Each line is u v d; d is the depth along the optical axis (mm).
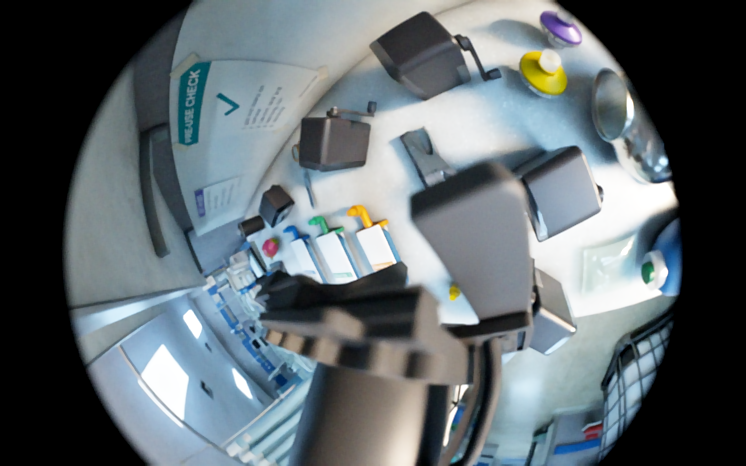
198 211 475
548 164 99
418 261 367
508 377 1340
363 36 156
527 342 54
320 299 52
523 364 1176
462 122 205
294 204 539
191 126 161
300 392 1054
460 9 78
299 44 135
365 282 123
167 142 145
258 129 308
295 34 112
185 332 2221
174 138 150
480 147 209
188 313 3089
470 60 141
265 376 5193
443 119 218
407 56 114
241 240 1757
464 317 356
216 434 832
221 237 1085
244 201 715
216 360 3046
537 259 220
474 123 196
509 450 2042
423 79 150
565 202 99
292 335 53
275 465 635
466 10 75
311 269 597
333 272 521
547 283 189
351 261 461
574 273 178
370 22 125
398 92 230
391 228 370
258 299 77
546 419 1098
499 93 149
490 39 98
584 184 78
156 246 123
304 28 106
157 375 648
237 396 2510
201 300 4174
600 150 83
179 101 96
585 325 685
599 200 71
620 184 74
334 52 180
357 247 454
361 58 215
